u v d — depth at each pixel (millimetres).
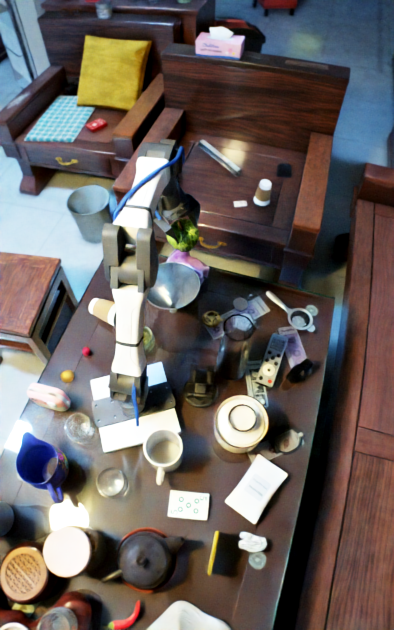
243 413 854
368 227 1494
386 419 1092
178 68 1597
